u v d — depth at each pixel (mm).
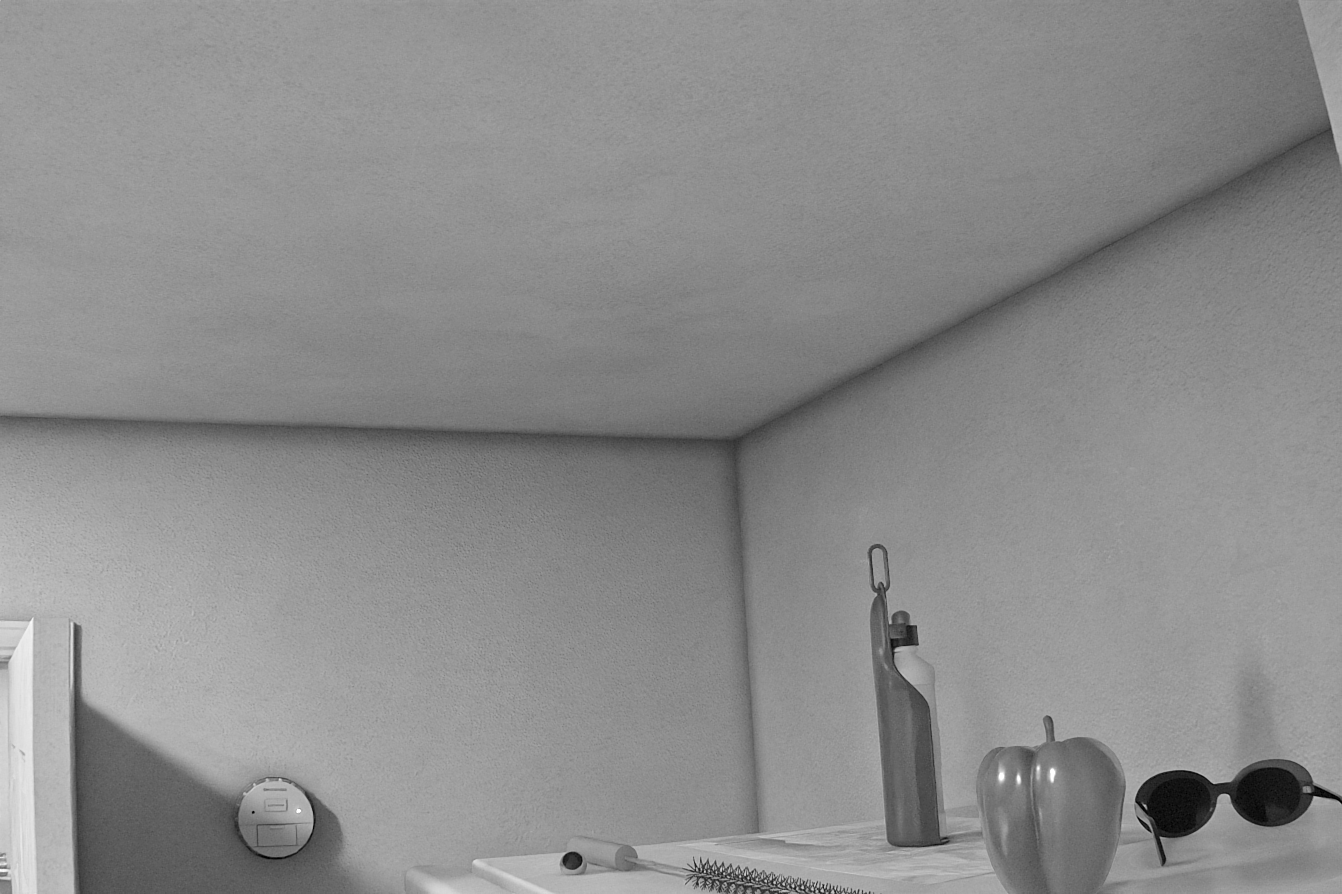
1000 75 986
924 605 1730
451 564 2081
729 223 1284
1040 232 1345
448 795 1988
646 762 2128
